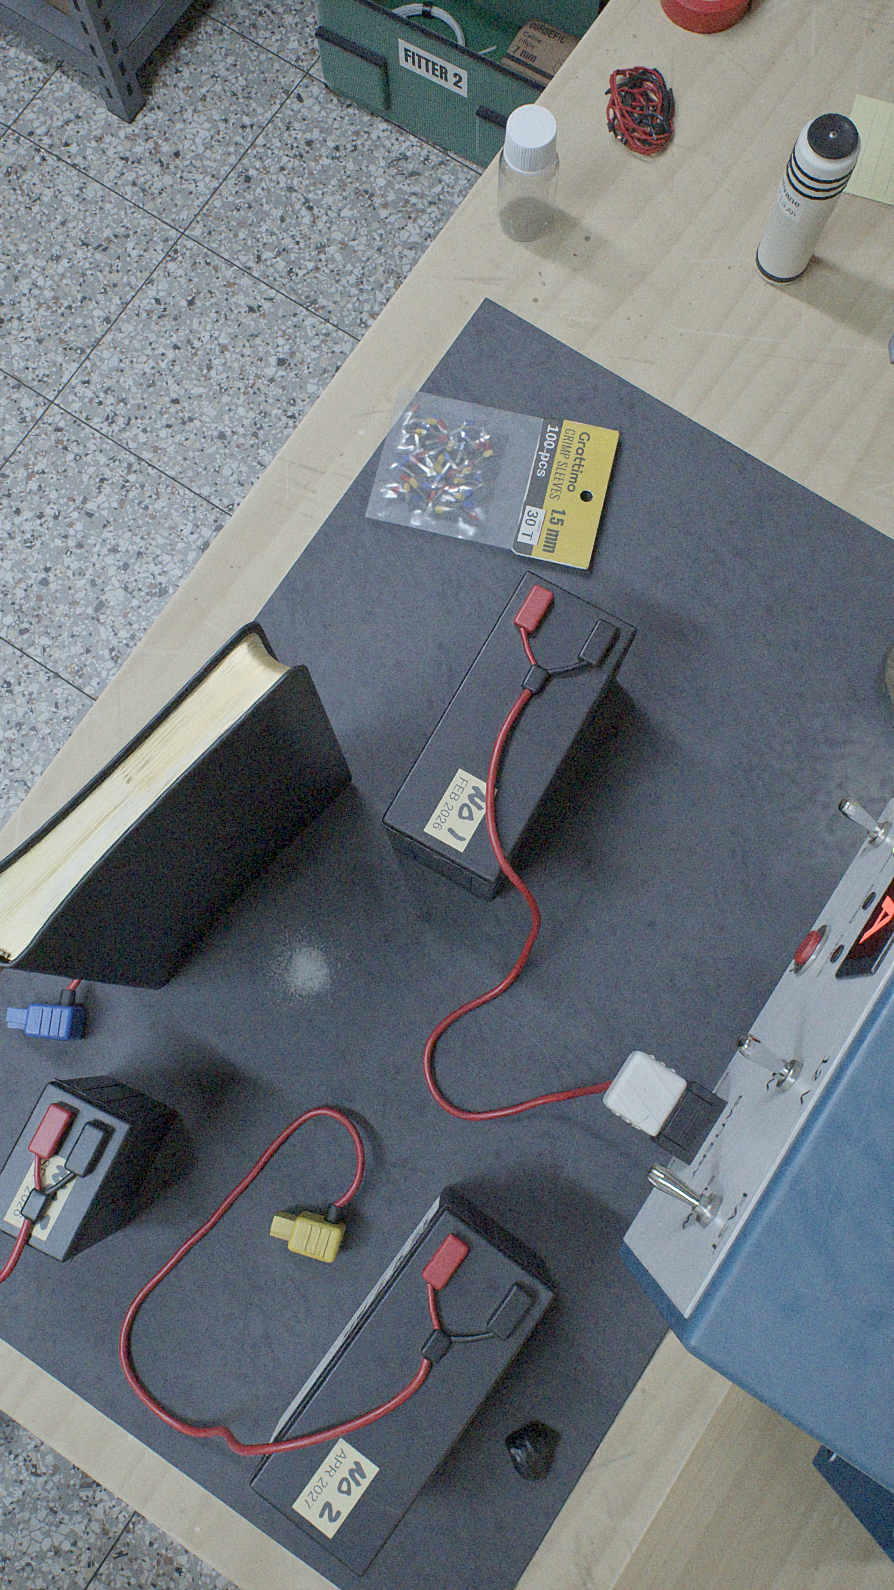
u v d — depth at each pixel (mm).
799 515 762
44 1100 604
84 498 1688
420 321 790
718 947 714
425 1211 689
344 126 1788
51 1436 672
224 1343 678
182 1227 689
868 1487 464
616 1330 677
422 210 1763
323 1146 696
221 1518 664
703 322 789
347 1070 703
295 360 1722
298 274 1746
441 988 711
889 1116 409
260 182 1773
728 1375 396
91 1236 623
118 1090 672
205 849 590
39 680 1642
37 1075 704
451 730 642
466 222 803
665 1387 675
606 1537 661
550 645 650
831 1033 443
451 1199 641
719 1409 667
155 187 1773
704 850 725
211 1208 690
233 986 712
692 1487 637
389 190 1769
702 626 749
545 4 1736
